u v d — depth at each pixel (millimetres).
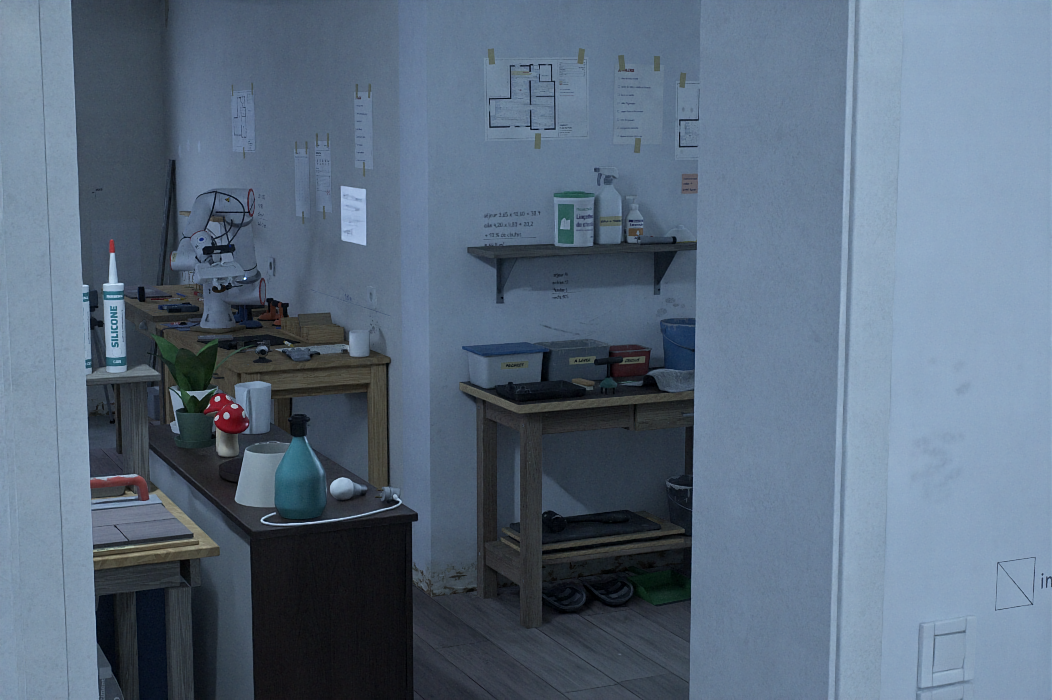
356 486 4205
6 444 1471
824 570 1892
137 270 9637
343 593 4012
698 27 6212
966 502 1950
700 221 2094
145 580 3542
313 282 7140
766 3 1927
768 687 2016
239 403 5016
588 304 6176
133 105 9499
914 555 1928
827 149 1835
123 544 3509
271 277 7731
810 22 1849
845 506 1862
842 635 1885
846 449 1852
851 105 1802
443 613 5864
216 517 4250
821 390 1875
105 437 9035
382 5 6146
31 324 1590
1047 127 1924
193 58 8839
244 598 4040
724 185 2036
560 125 6025
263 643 3943
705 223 2083
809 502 1911
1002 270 1925
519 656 5406
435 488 6015
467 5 5810
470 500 6081
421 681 5171
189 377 5012
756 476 2011
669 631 5668
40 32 1557
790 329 1924
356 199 6552
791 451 1938
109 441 8927
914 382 1893
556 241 5966
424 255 5914
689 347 6114
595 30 6033
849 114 1802
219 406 4692
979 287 1914
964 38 1856
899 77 1812
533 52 5941
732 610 2082
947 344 1905
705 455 2119
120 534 3564
